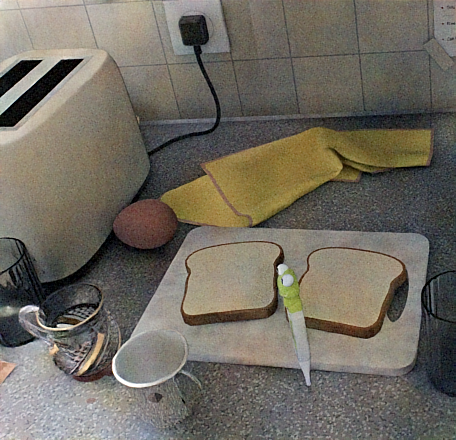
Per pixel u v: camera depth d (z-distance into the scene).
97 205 0.856
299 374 0.691
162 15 1.044
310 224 0.886
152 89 1.113
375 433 0.627
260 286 0.765
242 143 1.066
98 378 0.712
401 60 1.047
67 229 0.807
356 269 0.772
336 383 0.677
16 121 0.822
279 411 0.657
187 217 0.921
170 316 0.759
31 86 0.849
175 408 0.639
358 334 0.703
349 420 0.641
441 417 0.634
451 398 0.650
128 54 1.084
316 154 1.002
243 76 1.085
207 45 1.053
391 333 0.708
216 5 1.017
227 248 0.824
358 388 0.670
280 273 0.595
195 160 1.040
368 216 0.887
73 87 0.835
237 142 1.070
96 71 0.871
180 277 0.810
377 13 1.011
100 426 0.663
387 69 1.057
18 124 0.768
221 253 0.818
